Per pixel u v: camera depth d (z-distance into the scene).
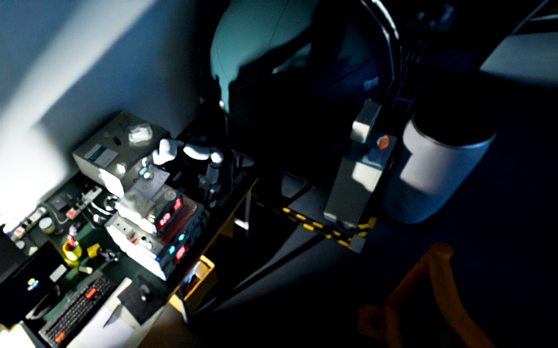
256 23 2.447
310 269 2.724
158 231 1.918
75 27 2.239
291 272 2.728
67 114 2.452
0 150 2.146
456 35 3.802
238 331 2.487
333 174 3.313
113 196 2.483
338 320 2.444
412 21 3.564
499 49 4.246
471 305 2.419
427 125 2.321
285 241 2.911
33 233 2.380
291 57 2.328
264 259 2.828
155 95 3.178
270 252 2.862
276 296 2.619
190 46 3.328
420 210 2.654
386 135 2.533
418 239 2.764
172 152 1.864
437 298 1.534
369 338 2.338
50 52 2.164
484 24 3.645
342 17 2.264
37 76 2.155
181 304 2.273
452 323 1.465
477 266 2.581
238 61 2.556
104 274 2.085
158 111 3.311
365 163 2.388
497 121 3.494
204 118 4.098
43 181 2.513
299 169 3.405
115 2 2.418
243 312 2.571
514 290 2.478
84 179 2.659
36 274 1.918
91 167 2.462
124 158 2.416
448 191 2.482
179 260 2.070
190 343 2.473
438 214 2.887
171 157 1.871
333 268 2.705
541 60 4.007
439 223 2.832
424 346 2.279
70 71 2.336
